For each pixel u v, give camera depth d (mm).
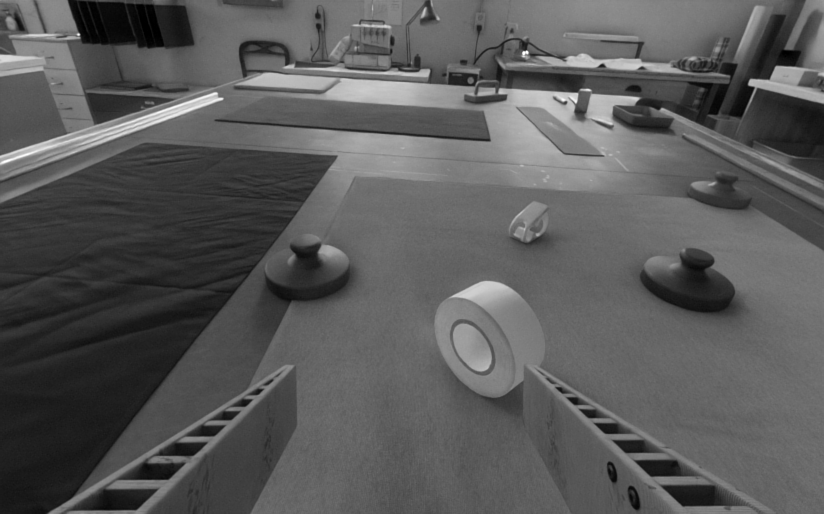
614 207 667
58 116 1928
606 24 3132
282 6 3113
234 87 1427
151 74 3582
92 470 261
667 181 794
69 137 851
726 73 2863
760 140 2643
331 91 1451
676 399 332
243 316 395
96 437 279
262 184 680
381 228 564
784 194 762
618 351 376
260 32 3348
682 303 435
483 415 309
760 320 427
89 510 67
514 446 288
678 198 715
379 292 437
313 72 2951
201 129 950
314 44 3361
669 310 434
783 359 378
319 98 1332
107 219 549
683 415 318
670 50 3184
